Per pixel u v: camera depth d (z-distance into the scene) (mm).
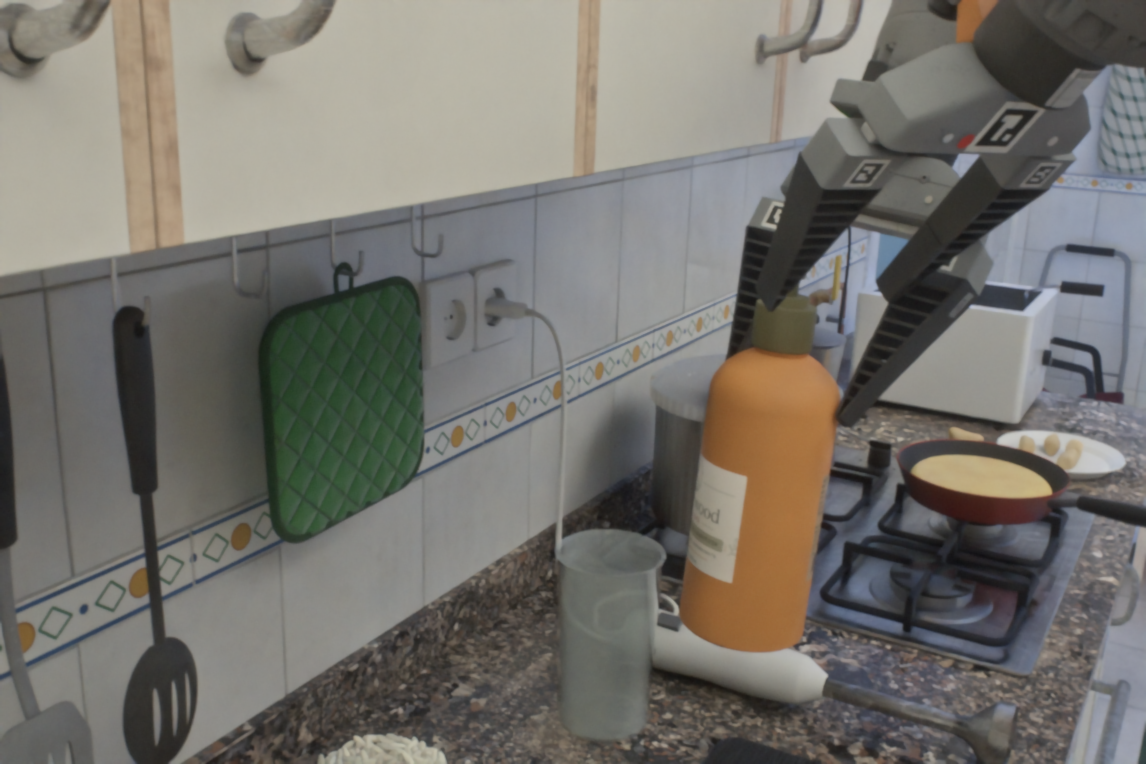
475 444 1241
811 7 826
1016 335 1984
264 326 941
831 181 556
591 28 642
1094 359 3668
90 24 335
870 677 1229
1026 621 1348
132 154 395
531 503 1371
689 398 1377
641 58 699
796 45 838
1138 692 2993
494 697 1166
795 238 600
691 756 1083
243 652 985
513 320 1243
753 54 846
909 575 1392
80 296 786
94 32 375
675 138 758
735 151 1722
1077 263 3782
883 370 696
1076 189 3732
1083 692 1216
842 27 1006
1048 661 1274
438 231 1122
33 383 766
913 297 701
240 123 435
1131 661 3143
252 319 928
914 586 1327
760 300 714
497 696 1167
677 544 1515
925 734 1131
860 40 1055
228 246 893
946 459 1635
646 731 1119
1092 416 2128
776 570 715
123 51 385
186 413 885
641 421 1598
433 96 532
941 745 1114
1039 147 595
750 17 830
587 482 1488
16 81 355
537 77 604
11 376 751
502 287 1214
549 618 1326
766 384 691
